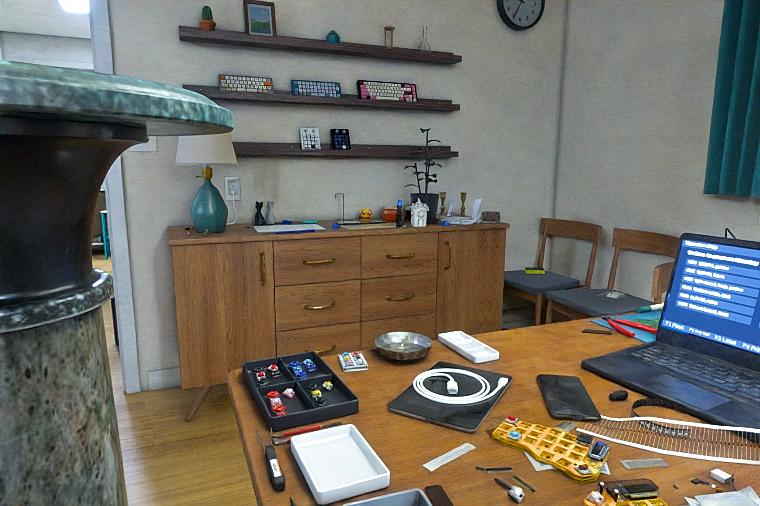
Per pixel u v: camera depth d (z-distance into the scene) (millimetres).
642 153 2609
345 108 2617
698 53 2304
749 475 599
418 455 634
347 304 2322
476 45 2840
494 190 3050
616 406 765
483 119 2938
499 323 2675
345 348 2356
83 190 308
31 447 295
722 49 2068
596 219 2920
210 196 2139
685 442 653
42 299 291
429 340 964
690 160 2372
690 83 2348
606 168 2830
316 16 2484
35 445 297
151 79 2259
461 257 2514
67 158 282
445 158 2887
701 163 2324
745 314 882
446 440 669
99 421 336
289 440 658
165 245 2399
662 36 2464
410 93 2683
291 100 2410
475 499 553
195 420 2196
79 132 266
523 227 3179
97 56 2156
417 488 523
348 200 2708
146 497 1695
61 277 305
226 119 308
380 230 2309
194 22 2286
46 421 300
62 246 303
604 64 2798
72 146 276
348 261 2288
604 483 582
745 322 881
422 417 717
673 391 788
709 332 928
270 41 2329
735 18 2039
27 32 5542
